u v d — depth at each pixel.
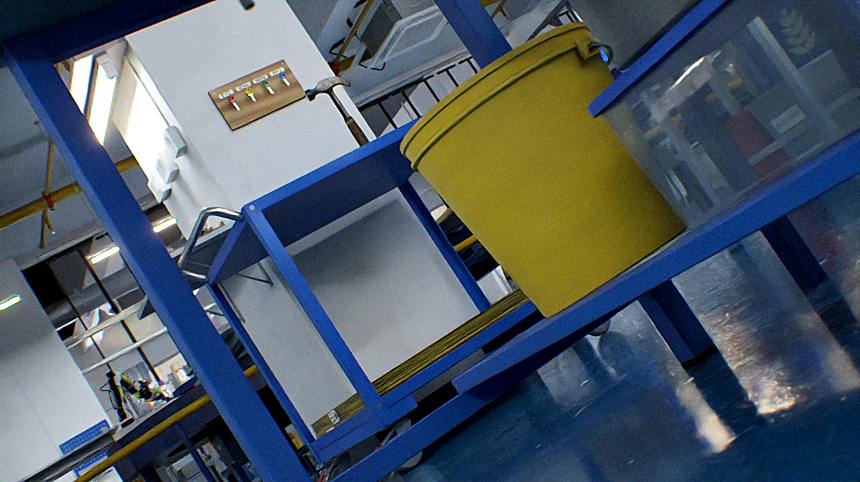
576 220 1.113
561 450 1.455
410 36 10.992
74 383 10.619
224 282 3.840
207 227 3.712
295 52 3.719
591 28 1.491
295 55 3.715
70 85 3.551
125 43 3.496
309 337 3.418
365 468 1.209
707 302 2.088
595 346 2.789
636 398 1.479
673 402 1.264
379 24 10.756
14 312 10.645
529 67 1.106
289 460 1.171
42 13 1.219
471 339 2.814
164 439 5.476
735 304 1.780
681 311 1.433
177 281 1.196
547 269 1.140
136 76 3.558
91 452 5.725
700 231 0.854
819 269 1.437
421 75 13.670
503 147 1.116
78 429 10.477
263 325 3.718
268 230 2.711
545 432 1.747
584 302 0.982
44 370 10.555
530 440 1.769
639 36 1.425
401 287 3.549
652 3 1.379
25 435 10.272
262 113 3.575
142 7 1.312
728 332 1.525
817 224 2.168
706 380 1.265
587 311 0.982
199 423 5.455
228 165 3.477
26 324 10.647
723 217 0.830
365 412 2.706
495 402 3.120
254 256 3.228
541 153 1.110
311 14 10.318
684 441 1.022
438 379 3.480
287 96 3.633
